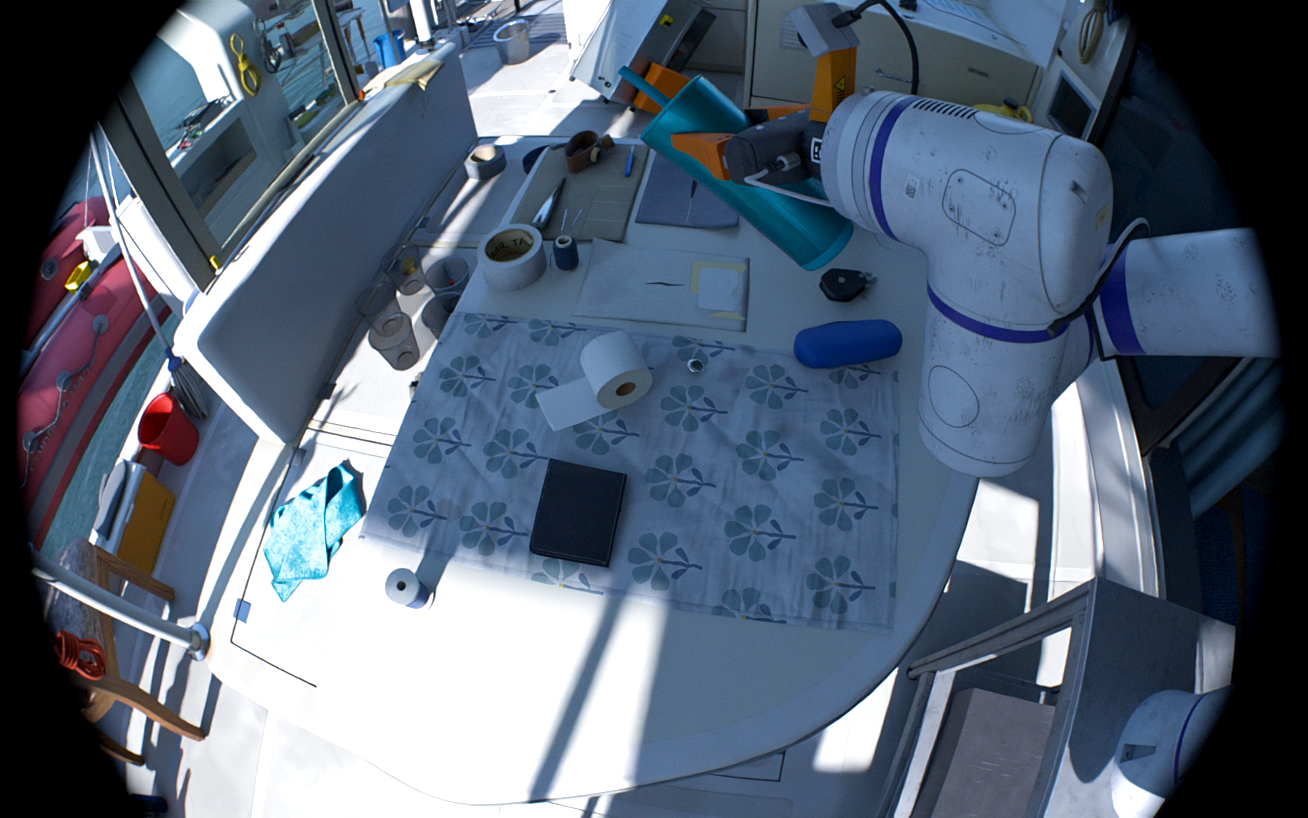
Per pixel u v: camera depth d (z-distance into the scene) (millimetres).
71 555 841
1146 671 493
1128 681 492
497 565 626
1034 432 317
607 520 640
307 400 1052
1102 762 444
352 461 1003
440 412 729
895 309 799
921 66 1892
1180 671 479
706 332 781
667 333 781
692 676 562
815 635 578
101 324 1269
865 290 818
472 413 726
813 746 1125
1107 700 486
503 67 2764
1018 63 1683
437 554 633
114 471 1238
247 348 842
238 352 819
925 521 636
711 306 801
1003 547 1330
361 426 1044
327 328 1081
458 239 1299
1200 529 1270
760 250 861
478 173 1401
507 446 701
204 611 840
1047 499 1389
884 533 631
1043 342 266
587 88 2534
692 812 1060
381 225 1196
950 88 1936
